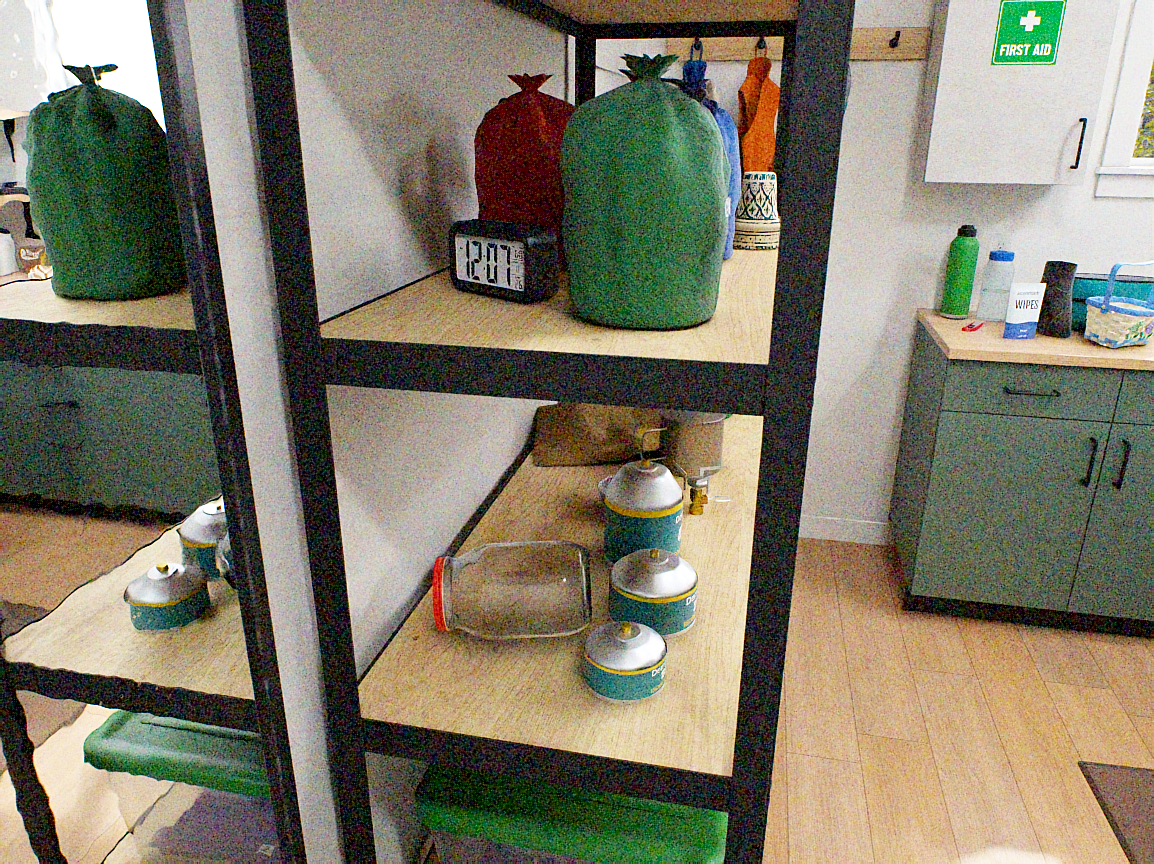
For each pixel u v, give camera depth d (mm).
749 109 2616
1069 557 2441
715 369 644
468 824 953
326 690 841
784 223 594
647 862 909
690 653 959
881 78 2601
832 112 563
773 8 1436
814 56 554
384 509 997
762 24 1609
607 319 747
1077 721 2184
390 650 962
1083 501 2377
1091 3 2237
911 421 2788
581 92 1727
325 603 803
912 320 2826
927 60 2557
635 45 2500
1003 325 2561
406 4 945
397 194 963
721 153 722
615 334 733
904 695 2285
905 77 2585
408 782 1143
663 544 1120
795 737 2127
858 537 3118
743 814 780
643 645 879
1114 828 1844
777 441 650
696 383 651
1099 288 2425
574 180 723
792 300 611
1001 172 2422
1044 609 2583
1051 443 2342
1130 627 2543
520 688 898
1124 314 2390
